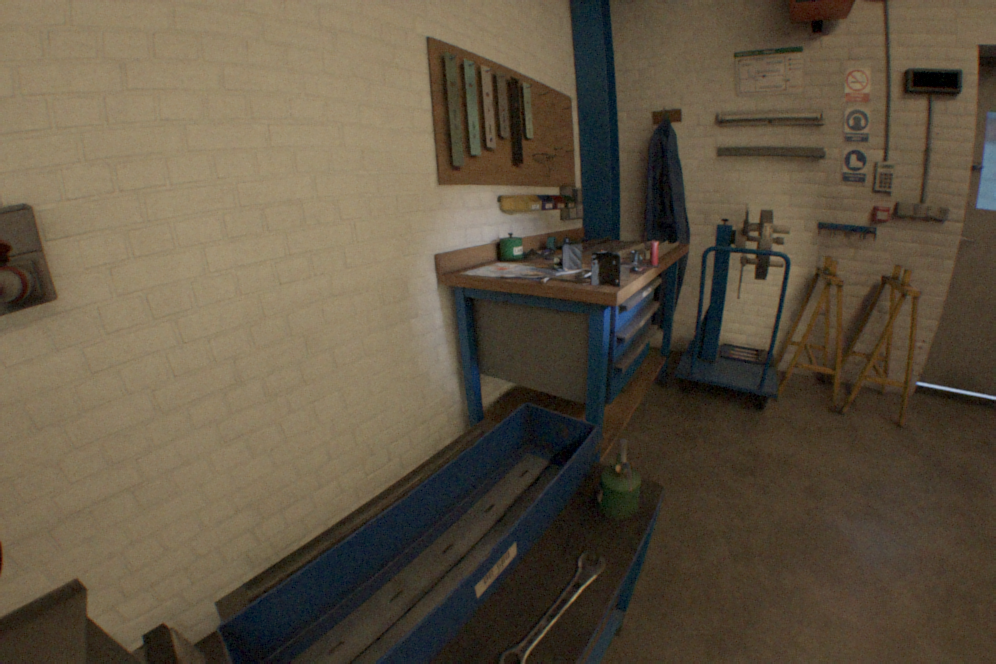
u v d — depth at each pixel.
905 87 1.091
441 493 0.555
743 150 1.758
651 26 1.853
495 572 0.417
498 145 1.445
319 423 1.025
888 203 1.360
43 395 0.449
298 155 0.833
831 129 1.441
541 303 1.106
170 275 0.643
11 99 0.317
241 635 0.294
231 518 0.811
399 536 0.490
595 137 1.975
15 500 0.392
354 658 0.331
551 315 1.150
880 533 0.827
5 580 0.350
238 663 0.251
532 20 1.493
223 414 0.782
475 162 1.355
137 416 0.611
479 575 0.385
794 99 1.515
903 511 0.866
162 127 0.560
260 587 0.406
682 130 2.007
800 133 1.562
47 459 0.451
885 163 1.291
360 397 1.134
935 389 1.486
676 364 2.333
